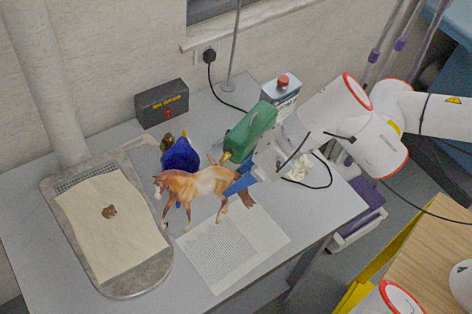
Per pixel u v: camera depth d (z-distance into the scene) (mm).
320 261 1971
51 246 1026
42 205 1086
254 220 1105
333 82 726
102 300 964
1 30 868
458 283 1067
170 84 1219
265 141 808
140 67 1162
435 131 767
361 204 1156
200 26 1231
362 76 1435
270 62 1497
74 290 972
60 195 993
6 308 1725
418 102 772
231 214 1110
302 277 1602
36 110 1070
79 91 1103
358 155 753
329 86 728
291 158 728
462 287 1055
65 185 1009
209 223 1091
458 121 738
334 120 721
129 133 1235
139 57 1133
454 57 1999
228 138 1013
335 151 2227
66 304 953
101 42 1028
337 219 1125
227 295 991
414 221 1350
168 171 786
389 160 742
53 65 849
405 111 779
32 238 1034
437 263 1127
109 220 966
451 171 2195
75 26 956
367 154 742
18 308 1758
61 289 971
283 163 776
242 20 1260
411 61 2220
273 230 1093
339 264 1970
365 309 560
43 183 1008
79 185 1012
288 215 1121
